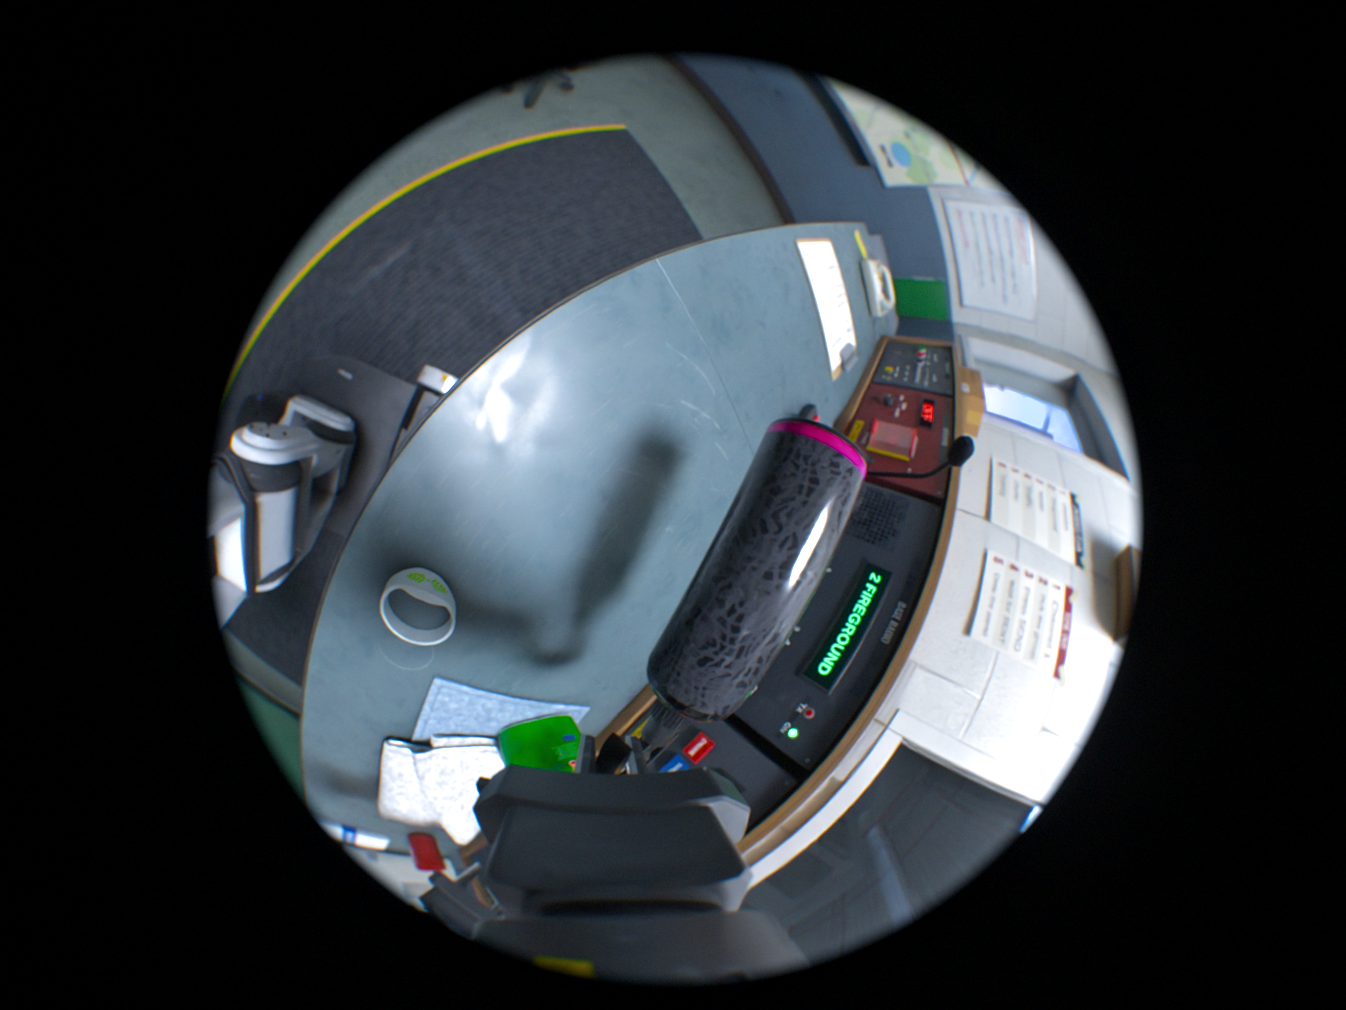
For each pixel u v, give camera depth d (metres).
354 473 0.379
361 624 0.127
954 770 0.213
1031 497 0.330
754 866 0.234
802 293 0.353
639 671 0.390
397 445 0.440
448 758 0.178
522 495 0.212
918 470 0.397
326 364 0.222
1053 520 0.254
